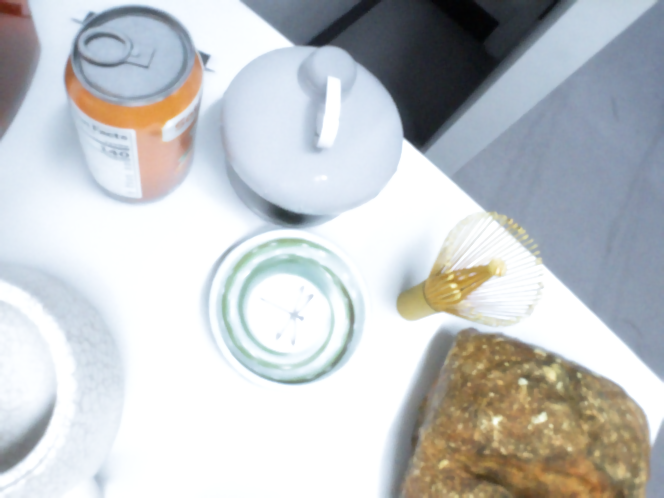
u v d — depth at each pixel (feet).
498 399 0.879
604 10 1.124
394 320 1.104
